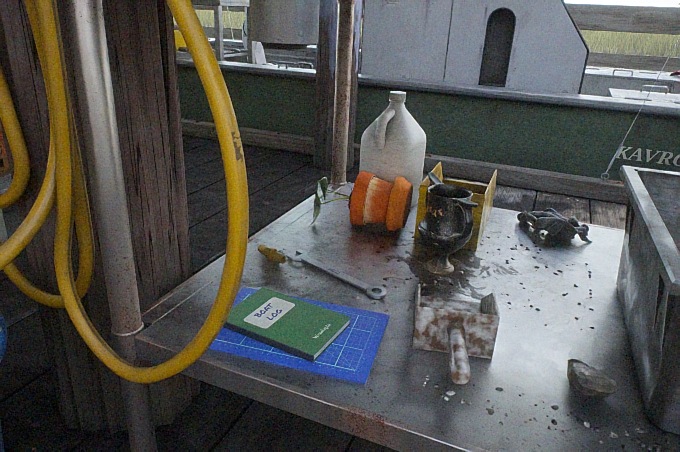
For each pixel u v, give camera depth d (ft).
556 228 3.848
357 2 8.188
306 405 2.273
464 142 9.514
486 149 9.411
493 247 3.775
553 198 8.243
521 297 3.123
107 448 3.315
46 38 1.957
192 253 5.920
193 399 3.754
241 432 3.485
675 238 3.158
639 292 2.605
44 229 2.860
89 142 2.224
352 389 2.308
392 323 2.807
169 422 3.524
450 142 9.622
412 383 2.362
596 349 2.665
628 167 3.171
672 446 2.077
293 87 10.393
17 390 3.779
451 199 3.096
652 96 8.896
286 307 2.808
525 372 2.469
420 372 2.436
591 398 2.319
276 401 2.340
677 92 11.621
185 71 11.271
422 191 3.703
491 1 9.087
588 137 8.617
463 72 9.678
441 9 9.455
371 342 2.620
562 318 2.925
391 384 2.350
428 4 9.514
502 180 8.709
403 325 2.793
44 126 2.652
